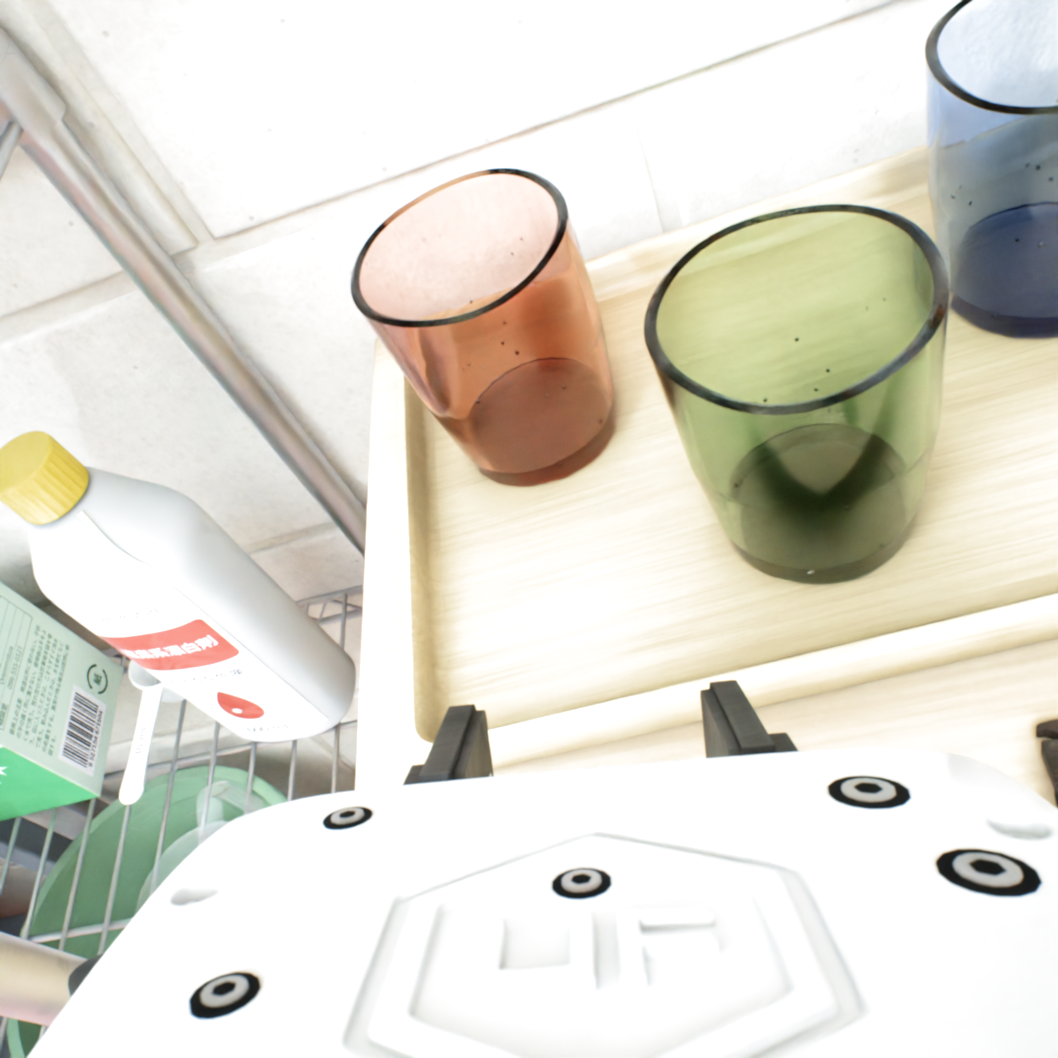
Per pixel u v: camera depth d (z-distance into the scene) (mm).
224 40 354
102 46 353
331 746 855
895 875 84
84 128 377
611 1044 67
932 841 89
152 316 454
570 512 350
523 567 343
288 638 502
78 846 793
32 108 342
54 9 342
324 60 362
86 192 370
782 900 81
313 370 487
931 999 67
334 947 82
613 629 316
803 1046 63
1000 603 277
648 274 404
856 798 99
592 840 96
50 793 578
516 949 80
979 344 331
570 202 417
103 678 620
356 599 658
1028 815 94
